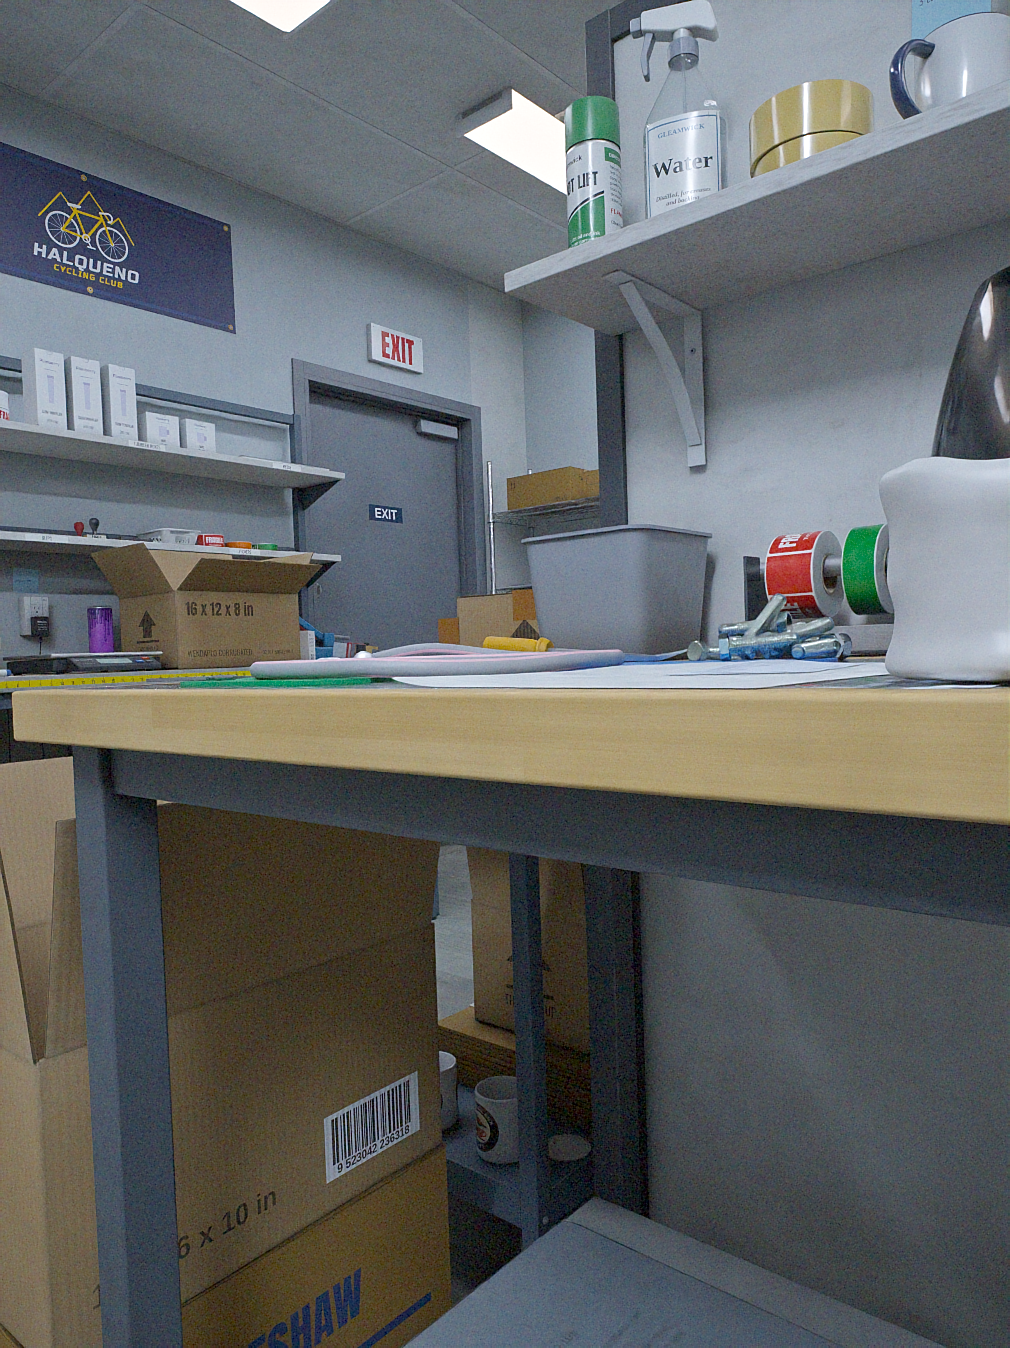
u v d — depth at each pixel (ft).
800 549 3.117
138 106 9.783
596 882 3.946
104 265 10.159
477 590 14.645
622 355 4.057
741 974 3.836
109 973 2.269
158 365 10.640
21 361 9.287
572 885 4.872
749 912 3.799
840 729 0.965
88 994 2.345
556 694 1.208
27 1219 2.566
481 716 1.292
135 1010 2.313
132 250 10.401
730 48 3.671
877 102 3.320
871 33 3.322
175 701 1.817
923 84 2.714
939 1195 3.365
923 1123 3.389
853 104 2.905
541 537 3.571
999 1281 3.247
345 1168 3.294
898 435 3.329
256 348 11.632
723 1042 3.905
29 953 3.772
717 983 3.910
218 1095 2.902
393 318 13.376
